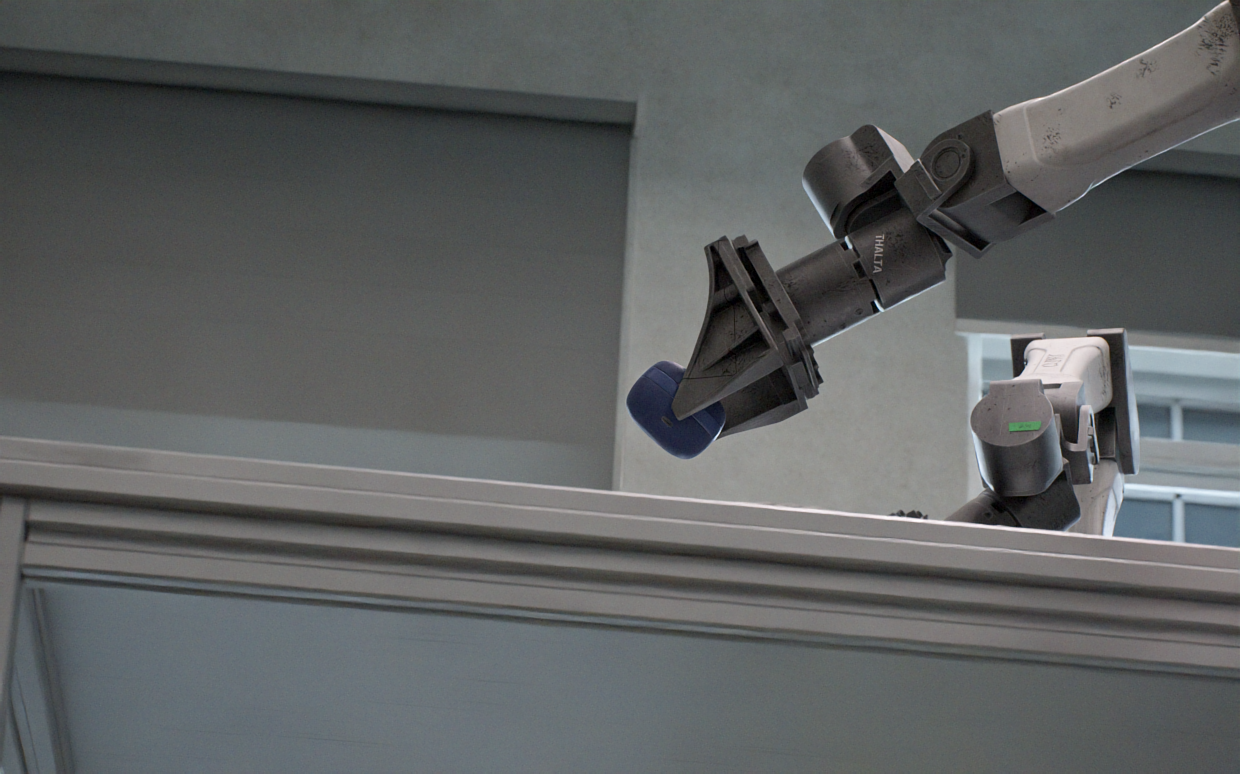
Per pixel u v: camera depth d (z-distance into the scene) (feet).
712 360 6.324
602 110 17.144
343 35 17.343
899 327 17.055
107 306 16.556
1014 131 6.235
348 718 5.438
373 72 17.280
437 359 16.640
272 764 5.821
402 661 5.040
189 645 5.009
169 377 16.444
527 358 16.696
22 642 4.628
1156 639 4.448
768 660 4.921
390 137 17.107
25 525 4.270
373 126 17.121
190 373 16.464
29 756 5.484
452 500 4.330
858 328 17.027
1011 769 5.562
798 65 17.575
